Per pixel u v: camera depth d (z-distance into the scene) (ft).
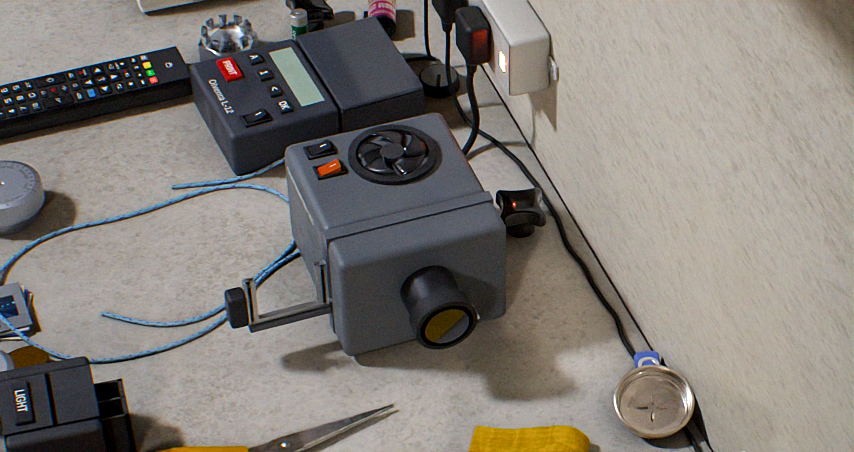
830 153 3.914
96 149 5.657
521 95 5.729
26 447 4.634
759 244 4.363
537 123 5.653
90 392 4.746
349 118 5.642
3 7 6.106
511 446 4.922
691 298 4.844
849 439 4.173
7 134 5.650
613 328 5.242
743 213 4.404
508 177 5.650
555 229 5.504
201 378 5.051
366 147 5.164
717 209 4.541
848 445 4.186
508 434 4.953
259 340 5.154
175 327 5.174
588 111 5.212
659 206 4.892
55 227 5.422
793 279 4.237
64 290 5.252
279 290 5.287
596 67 5.068
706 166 4.538
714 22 4.288
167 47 6.002
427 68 5.923
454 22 5.598
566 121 5.404
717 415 4.879
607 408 5.039
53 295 5.237
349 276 4.898
